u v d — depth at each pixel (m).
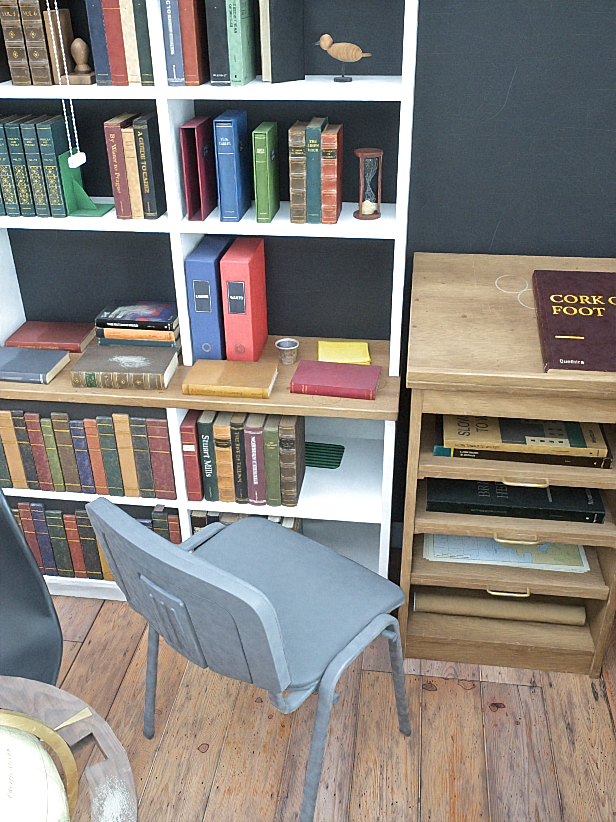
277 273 2.187
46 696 1.090
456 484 2.041
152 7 1.683
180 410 2.025
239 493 2.106
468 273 1.995
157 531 2.203
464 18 1.811
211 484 2.106
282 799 1.819
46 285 2.305
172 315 2.122
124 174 1.892
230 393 1.949
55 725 1.048
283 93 1.734
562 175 1.954
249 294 1.984
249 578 1.784
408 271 2.133
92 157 2.094
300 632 1.633
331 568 1.832
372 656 2.191
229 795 1.829
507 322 1.841
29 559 1.635
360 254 2.127
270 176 1.868
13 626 1.688
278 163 2.035
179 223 1.917
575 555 2.095
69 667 2.171
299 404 1.921
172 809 1.801
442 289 1.949
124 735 1.976
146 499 2.149
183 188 1.941
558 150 1.926
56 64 1.794
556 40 1.807
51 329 2.265
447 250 2.089
